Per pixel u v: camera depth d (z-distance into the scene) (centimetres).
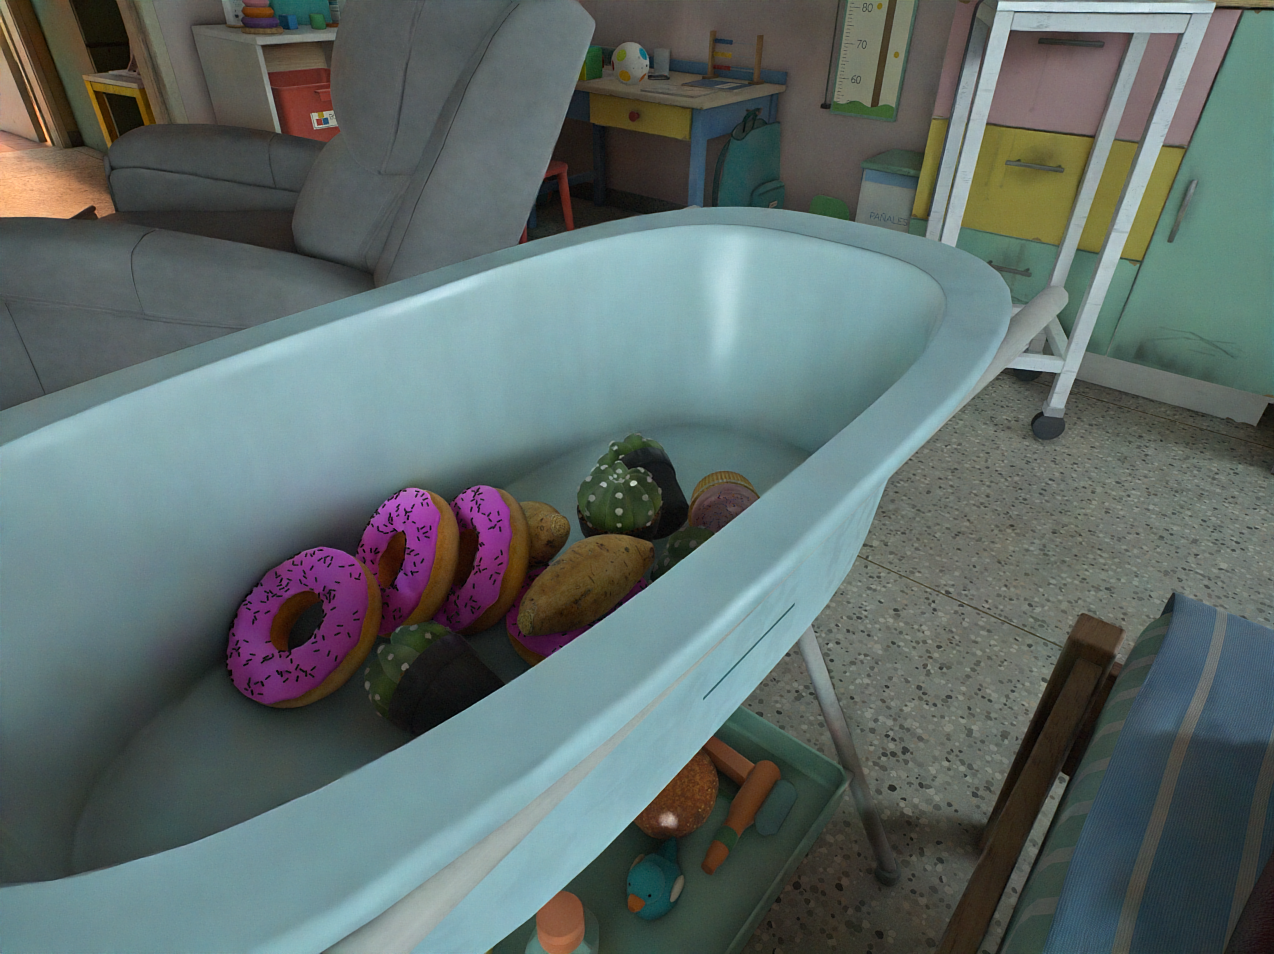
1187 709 61.9
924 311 62.8
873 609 143.3
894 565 153.6
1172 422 201.4
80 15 367.6
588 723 26.6
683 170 325.4
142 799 45.7
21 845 38.3
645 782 43.0
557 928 62.6
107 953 20.6
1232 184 178.8
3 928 21.2
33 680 42.4
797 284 72.8
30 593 42.1
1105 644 83.0
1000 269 212.0
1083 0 148.5
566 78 105.2
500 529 52.5
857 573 151.4
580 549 52.1
